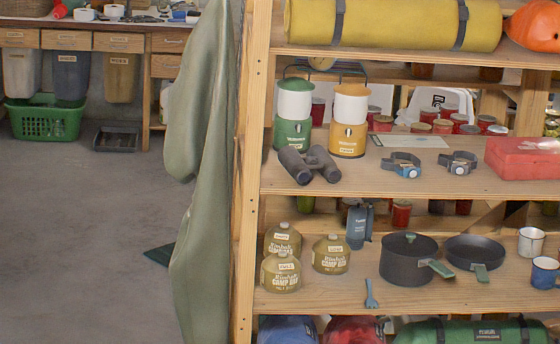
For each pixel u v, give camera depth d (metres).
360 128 2.308
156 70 5.521
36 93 5.864
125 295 3.879
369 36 2.029
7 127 5.839
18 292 3.763
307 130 2.317
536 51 2.186
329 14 1.990
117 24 5.370
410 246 2.365
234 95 2.237
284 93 2.283
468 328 2.636
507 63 2.078
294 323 2.470
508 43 2.283
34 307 3.661
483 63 2.068
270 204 2.982
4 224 4.405
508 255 2.603
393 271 2.345
